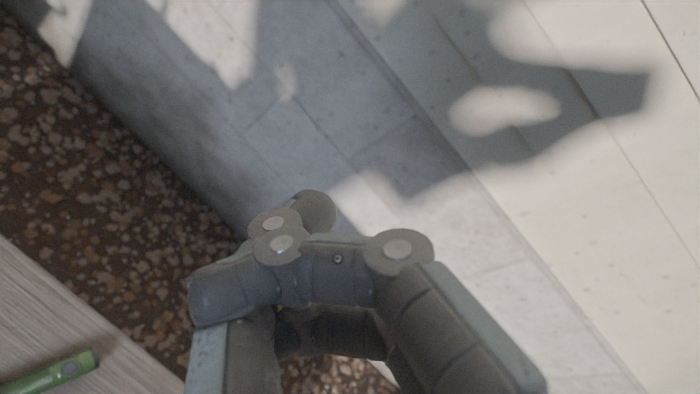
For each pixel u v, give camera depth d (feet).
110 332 1.544
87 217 3.288
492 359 0.305
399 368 0.441
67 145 3.382
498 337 0.324
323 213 0.620
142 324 3.257
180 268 3.627
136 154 3.758
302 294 0.452
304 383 4.003
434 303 0.356
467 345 0.317
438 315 0.346
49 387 1.310
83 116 3.571
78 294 3.050
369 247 0.435
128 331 3.164
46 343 1.408
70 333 1.462
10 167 3.071
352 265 0.428
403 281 0.387
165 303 3.432
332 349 0.498
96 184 3.424
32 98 3.348
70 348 1.446
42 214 3.092
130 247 3.417
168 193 3.810
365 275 0.419
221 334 0.421
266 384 0.390
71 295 1.507
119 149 3.663
